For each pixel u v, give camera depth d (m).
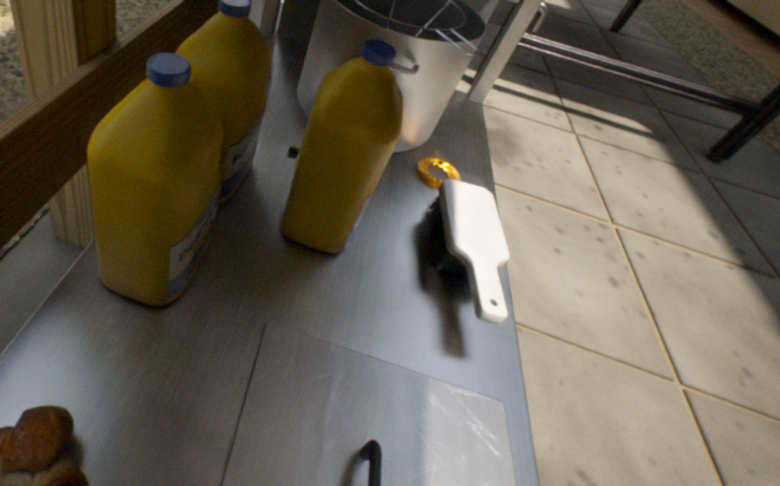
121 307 0.541
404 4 0.968
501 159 1.279
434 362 0.563
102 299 0.545
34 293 0.735
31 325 0.506
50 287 0.748
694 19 2.901
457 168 0.878
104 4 0.574
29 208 0.530
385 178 0.815
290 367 0.518
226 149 0.616
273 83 0.988
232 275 0.603
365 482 0.447
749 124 1.400
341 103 0.528
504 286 0.676
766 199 1.385
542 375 0.794
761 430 0.792
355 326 0.580
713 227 1.222
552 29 2.219
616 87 1.823
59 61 0.569
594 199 1.217
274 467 0.441
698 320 0.958
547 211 1.141
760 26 3.084
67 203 0.748
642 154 1.458
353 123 0.521
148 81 0.432
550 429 0.724
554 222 1.114
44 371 0.473
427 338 0.586
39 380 0.466
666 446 0.739
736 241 1.194
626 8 2.305
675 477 0.704
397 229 0.724
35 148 0.503
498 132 1.388
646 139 1.534
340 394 0.506
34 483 0.369
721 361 0.889
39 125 0.497
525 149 1.343
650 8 2.907
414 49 0.716
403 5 0.970
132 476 0.420
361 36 0.736
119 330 0.520
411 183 0.818
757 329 0.971
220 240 0.643
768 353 0.926
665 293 1.000
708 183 1.391
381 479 0.451
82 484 0.371
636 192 1.280
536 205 1.151
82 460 0.423
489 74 1.049
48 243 0.809
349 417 0.489
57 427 0.392
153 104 0.424
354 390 0.512
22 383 0.461
